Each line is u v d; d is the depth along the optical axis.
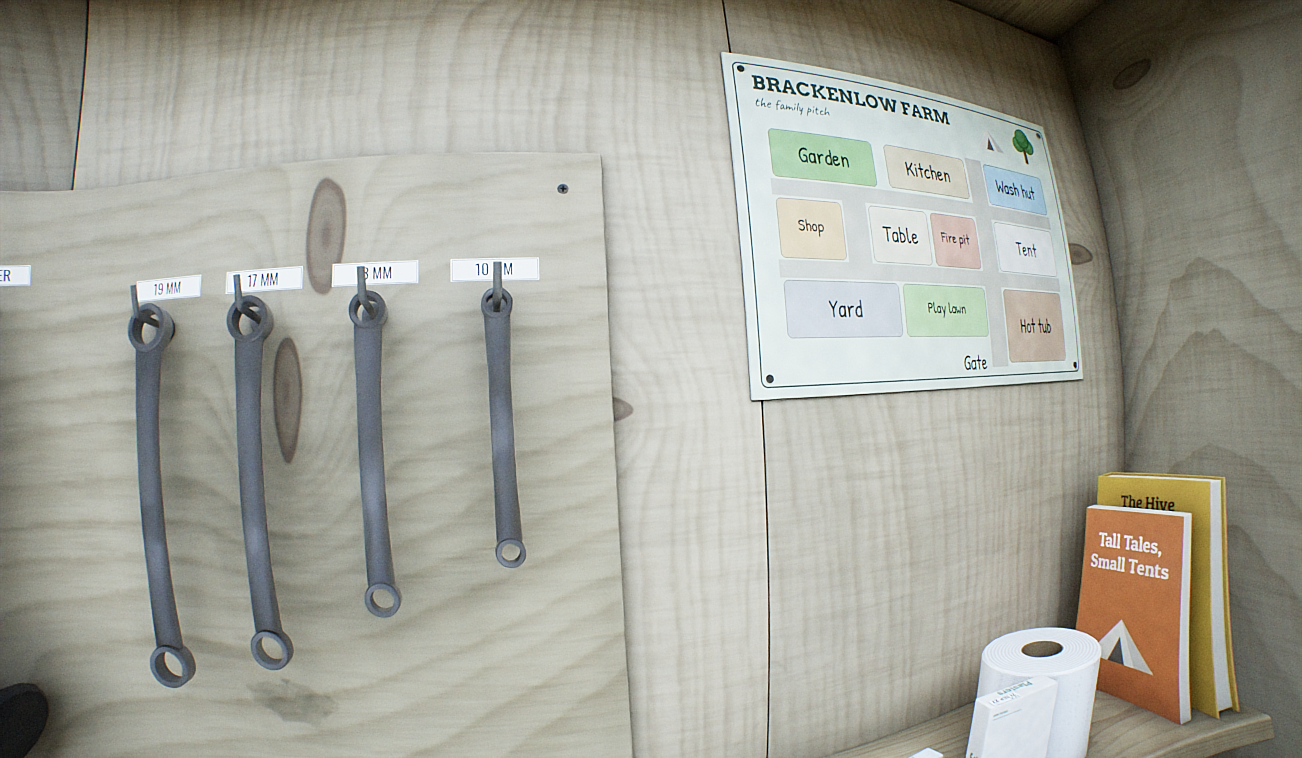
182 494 0.386
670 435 0.489
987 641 0.556
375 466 0.388
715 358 0.501
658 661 0.476
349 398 0.423
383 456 0.394
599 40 0.495
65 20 0.385
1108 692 0.475
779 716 0.498
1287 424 0.435
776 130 0.524
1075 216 0.624
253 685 0.387
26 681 0.343
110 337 0.376
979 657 0.553
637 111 0.499
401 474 0.428
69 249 0.368
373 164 0.435
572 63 0.489
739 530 0.498
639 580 0.477
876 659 0.522
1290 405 0.433
